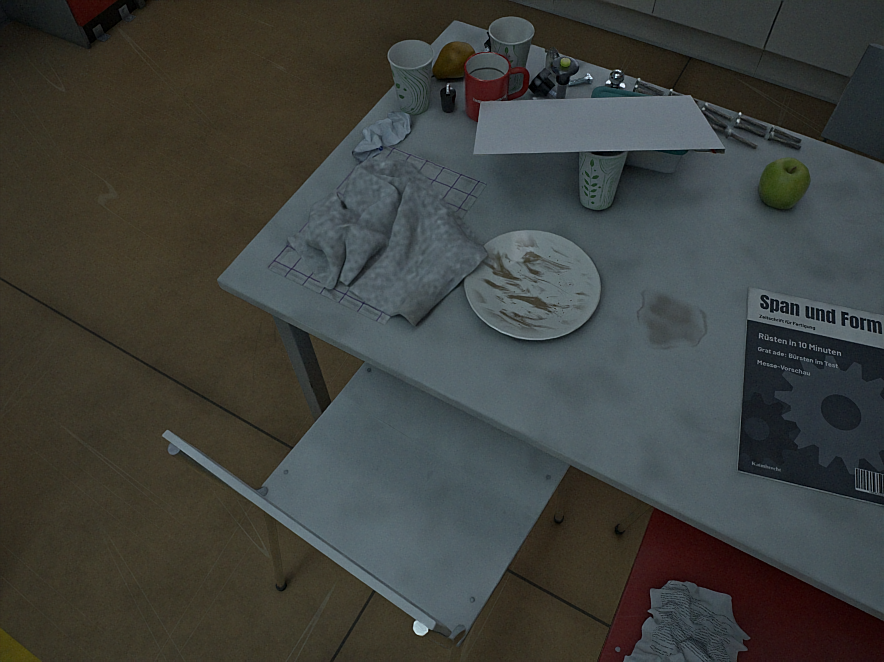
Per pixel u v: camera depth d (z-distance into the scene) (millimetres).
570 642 1466
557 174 1176
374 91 2426
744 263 1066
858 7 2013
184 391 1815
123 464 1710
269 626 1500
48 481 1690
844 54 2137
